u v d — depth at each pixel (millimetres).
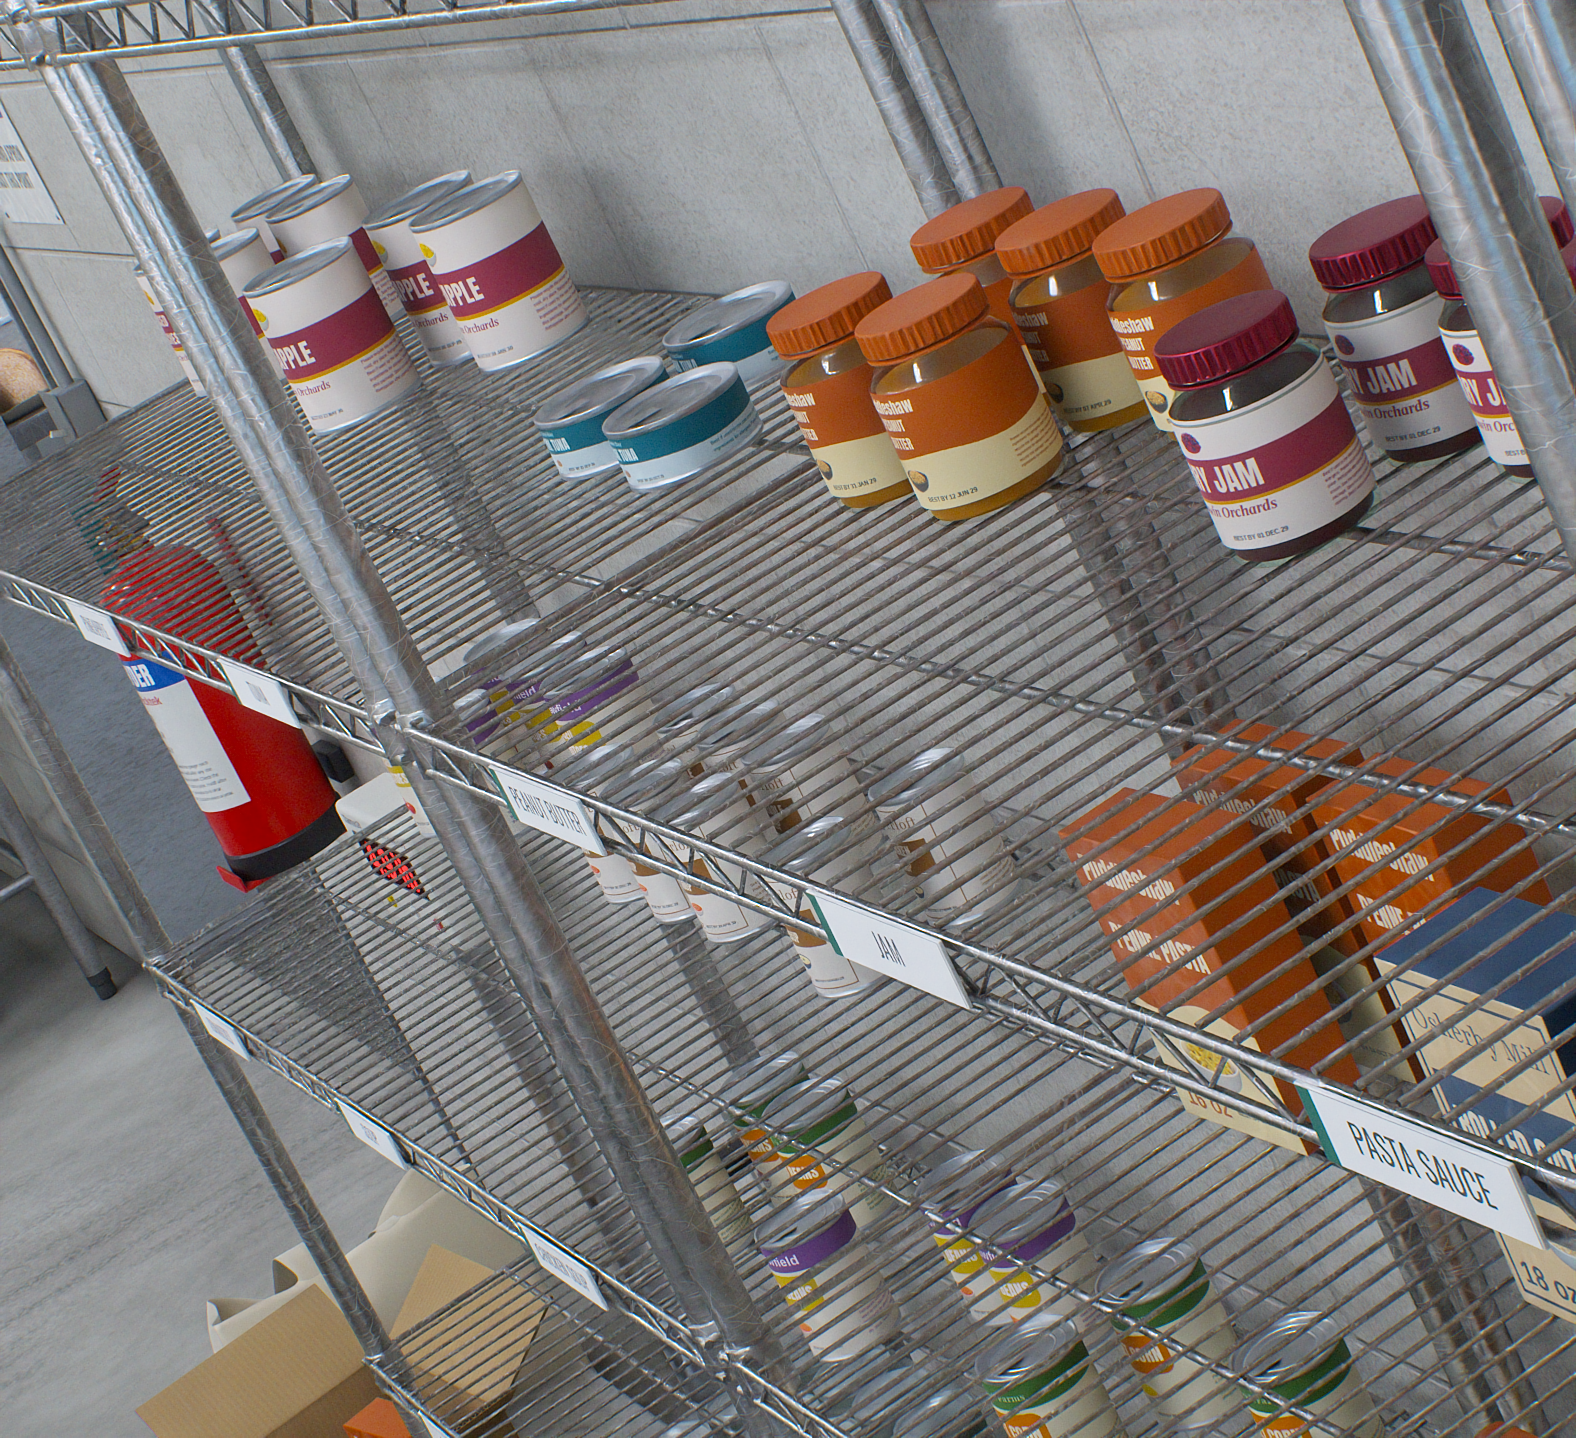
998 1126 3209
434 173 3152
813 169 2496
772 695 1878
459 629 2223
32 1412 5302
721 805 1764
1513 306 942
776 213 2587
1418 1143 1222
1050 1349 2741
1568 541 969
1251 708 2362
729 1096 3369
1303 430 1692
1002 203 2073
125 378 4502
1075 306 1972
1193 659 2292
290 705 2299
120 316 4359
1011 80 2194
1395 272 1716
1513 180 934
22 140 4314
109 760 6576
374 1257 4461
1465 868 1986
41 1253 5815
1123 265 1888
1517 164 936
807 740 2811
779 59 2451
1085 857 1527
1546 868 1341
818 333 2028
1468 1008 1275
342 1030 3000
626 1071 2180
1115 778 1586
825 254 2553
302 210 3079
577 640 2103
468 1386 3357
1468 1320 2443
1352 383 1753
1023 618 1813
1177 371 1699
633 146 2744
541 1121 2668
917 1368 2132
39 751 3290
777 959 3497
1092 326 1975
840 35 2355
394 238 2838
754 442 2310
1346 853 1426
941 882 2635
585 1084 2230
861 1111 2456
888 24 2169
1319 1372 2569
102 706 6559
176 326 2082
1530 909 1830
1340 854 1426
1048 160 2207
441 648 3927
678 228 2754
